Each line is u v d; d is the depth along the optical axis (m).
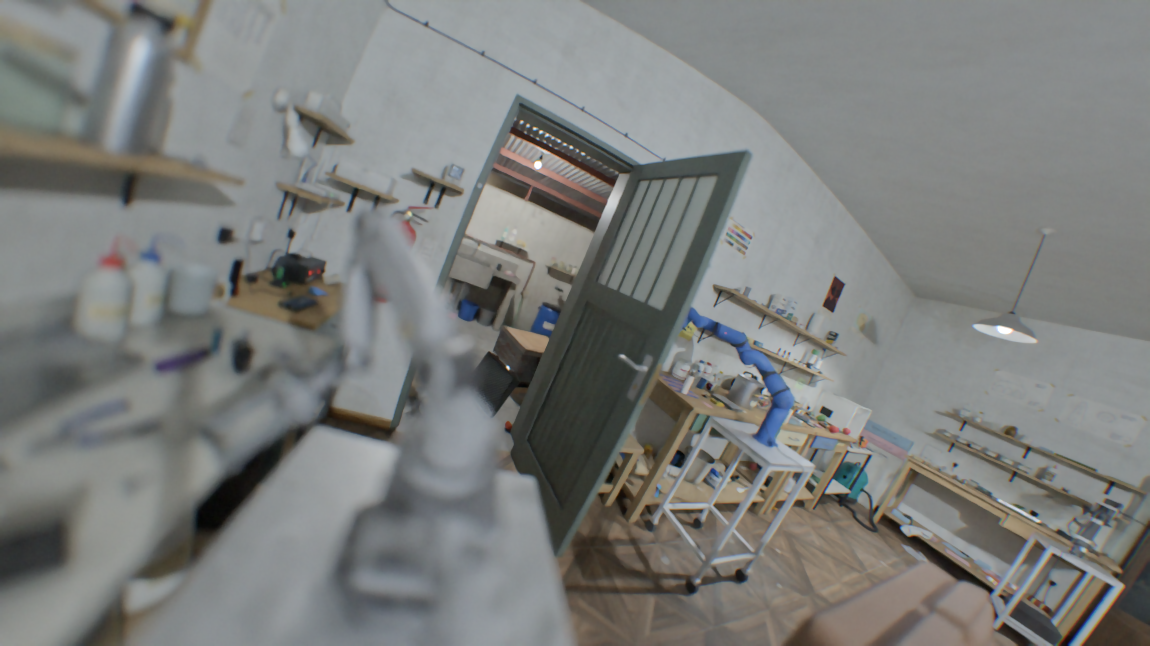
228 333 0.697
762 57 1.523
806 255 2.561
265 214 1.061
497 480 0.446
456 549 0.311
